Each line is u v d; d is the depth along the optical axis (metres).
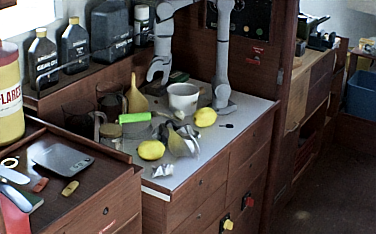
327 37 3.026
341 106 3.700
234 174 2.067
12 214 0.889
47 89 1.951
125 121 1.890
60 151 1.620
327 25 4.384
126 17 2.164
